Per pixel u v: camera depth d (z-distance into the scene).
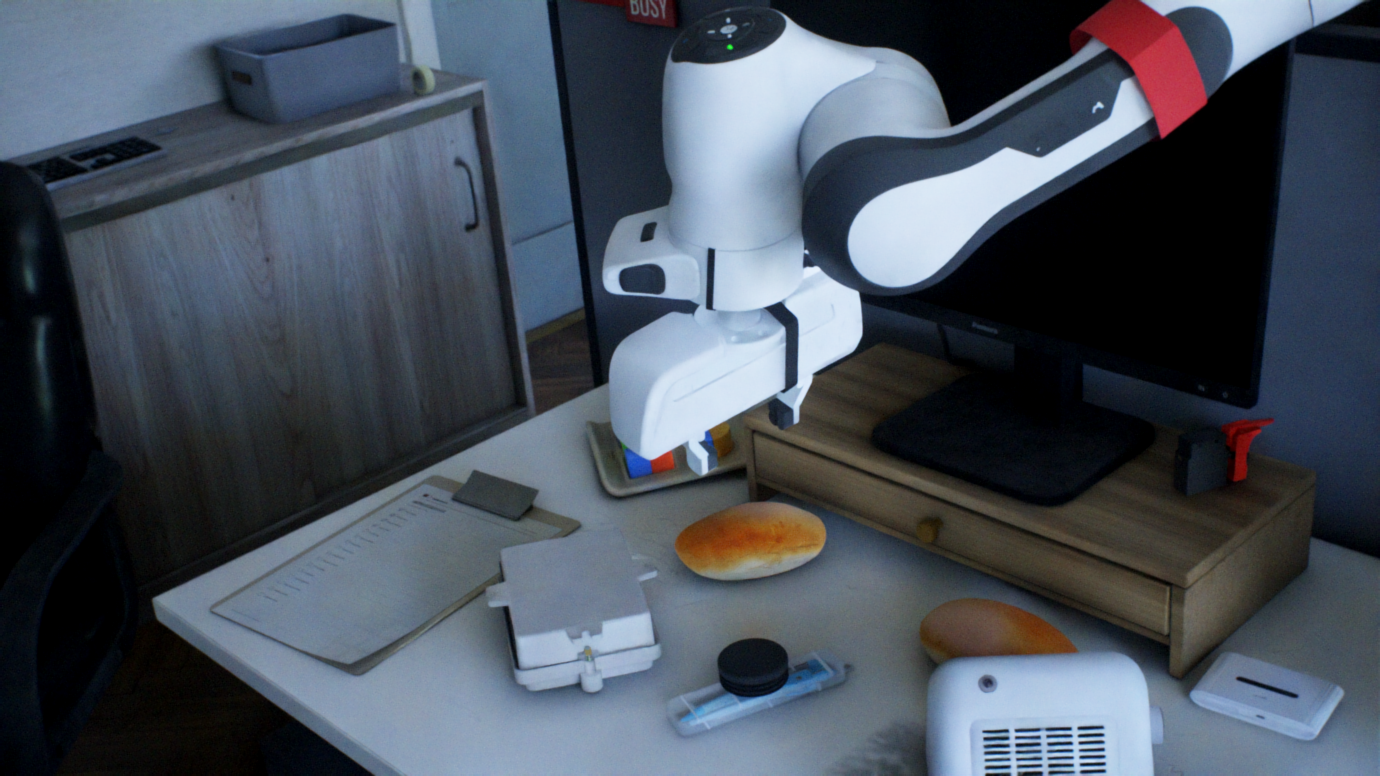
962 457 1.550
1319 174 1.479
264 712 2.733
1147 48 0.887
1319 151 1.471
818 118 0.978
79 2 3.014
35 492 2.012
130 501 2.923
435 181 3.256
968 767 1.197
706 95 0.960
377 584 1.649
